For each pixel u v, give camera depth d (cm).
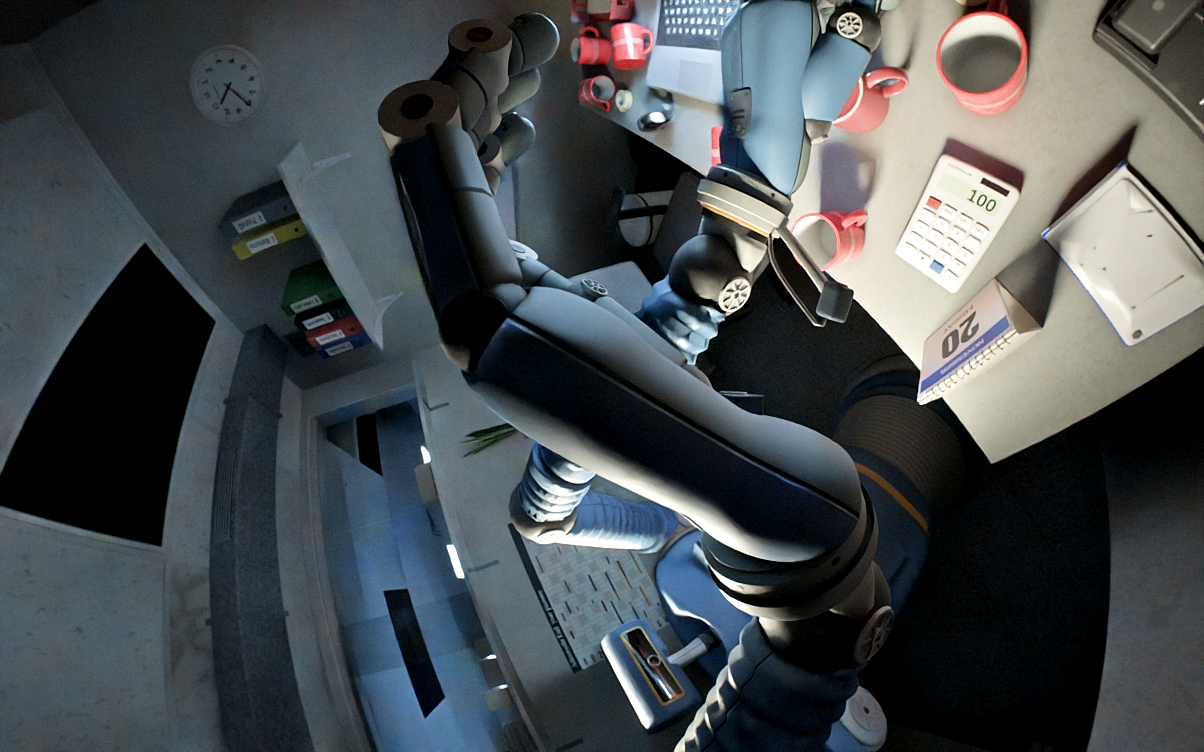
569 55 112.2
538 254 198.9
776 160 19.9
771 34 14.5
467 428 182.5
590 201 184.3
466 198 7.7
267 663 54.2
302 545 121.9
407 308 181.1
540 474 36.6
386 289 163.7
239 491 81.7
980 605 55.2
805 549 7.9
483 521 151.0
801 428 9.7
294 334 147.9
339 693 82.0
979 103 14.3
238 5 41.4
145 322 63.2
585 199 181.7
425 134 7.5
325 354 140.0
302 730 47.8
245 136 72.7
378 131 102.9
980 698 44.3
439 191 7.7
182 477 66.4
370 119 97.4
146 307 64.2
